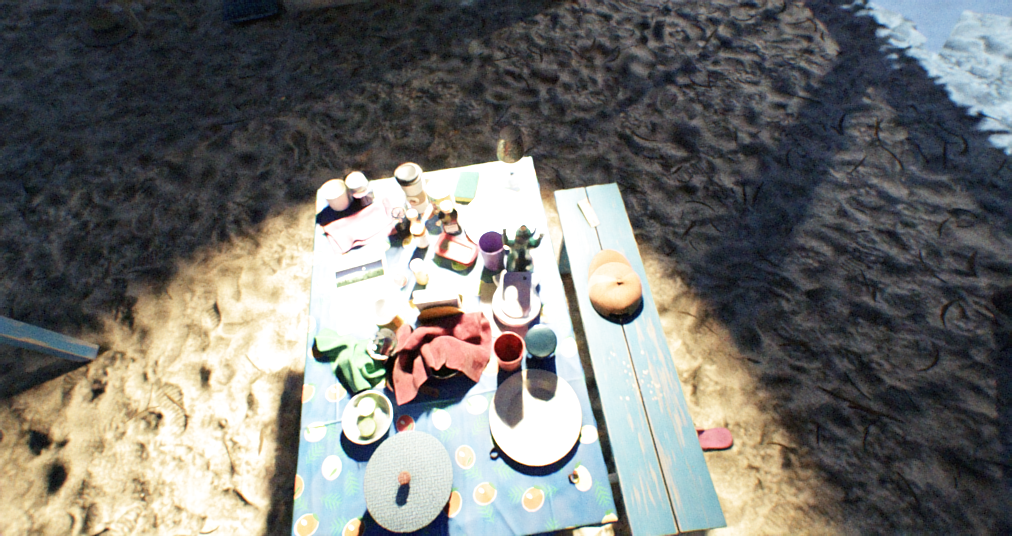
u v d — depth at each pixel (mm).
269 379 1938
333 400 1124
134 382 1976
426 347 1099
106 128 2770
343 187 1397
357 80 2861
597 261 1593
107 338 2087
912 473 1635
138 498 1749
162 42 3159
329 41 3078
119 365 2017
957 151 2291
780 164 2328
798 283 2001
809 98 2539
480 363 1130
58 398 1961
